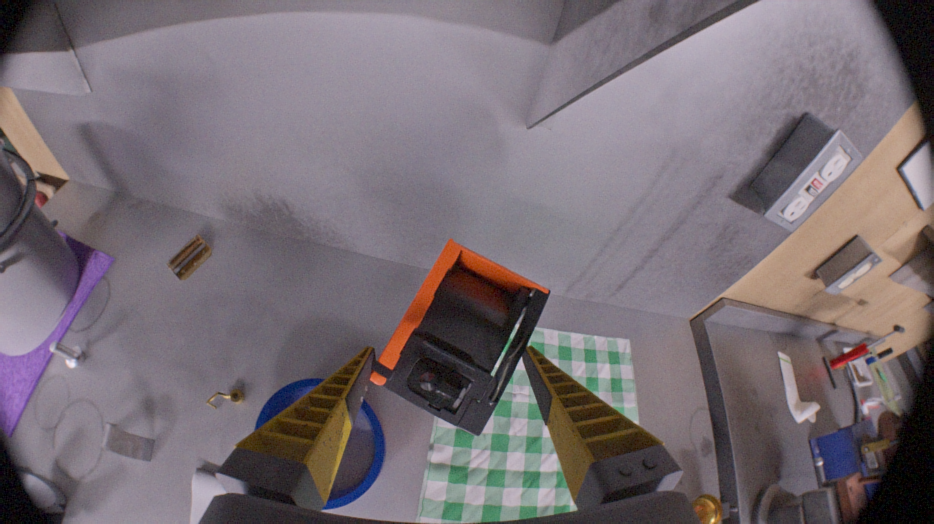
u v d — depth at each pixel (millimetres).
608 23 90
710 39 141
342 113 250
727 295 402
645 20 64
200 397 245
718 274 335
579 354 367
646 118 208
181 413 226
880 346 525
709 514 195
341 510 213
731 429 302
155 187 364
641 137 222
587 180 269
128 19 154
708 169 225
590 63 108
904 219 166
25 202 158
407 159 284
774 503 194
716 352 395
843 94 115
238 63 210
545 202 299
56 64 150
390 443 269
